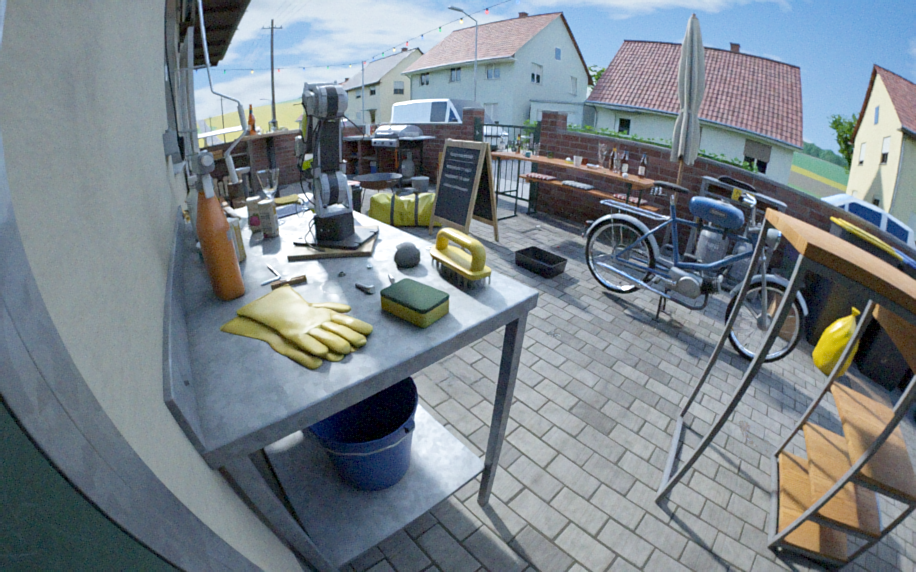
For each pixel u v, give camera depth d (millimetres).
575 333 1864
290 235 857
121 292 202
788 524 624
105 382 127
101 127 176
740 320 1981
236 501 316
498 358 1669
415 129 4953
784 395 1269
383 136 5126
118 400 136
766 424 1130
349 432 924
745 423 1162
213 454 282
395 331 480
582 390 1460
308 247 741
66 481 57
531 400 1416
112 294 178
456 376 1553
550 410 1361
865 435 464
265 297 526
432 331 483
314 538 652
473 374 1564
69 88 98
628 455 1125
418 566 793
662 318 2006
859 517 377
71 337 100
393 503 764
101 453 89
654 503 923
